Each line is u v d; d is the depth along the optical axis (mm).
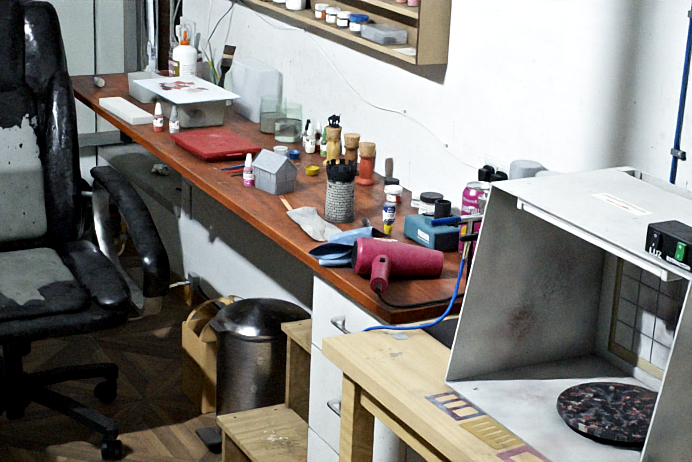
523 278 2142
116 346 4182
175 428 3673
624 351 2199
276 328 3421
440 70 2973
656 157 2371
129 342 4215
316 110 3540
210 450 3562
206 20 4142
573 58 2548
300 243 2750
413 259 2557
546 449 1925
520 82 2709
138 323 4365
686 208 1967
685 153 2302
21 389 3533
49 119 3657
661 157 2359
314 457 2874
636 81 2395
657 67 2342
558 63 2591
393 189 3026
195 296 4472
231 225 4153
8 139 3616
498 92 2783
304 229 2808
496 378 2150
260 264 3988
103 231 3749
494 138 2815
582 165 2561
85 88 4013
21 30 3648
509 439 1959
